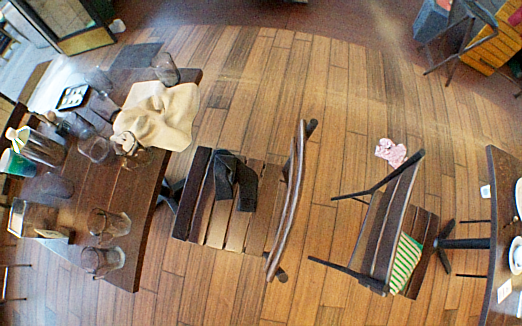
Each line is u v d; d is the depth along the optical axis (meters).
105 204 0.491
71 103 0.574
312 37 1.578
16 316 0.965
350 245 1.195
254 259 1.178
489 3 0.934
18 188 1.263
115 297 1.099
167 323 1.076
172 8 1.736
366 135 1.357
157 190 0.519
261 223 0.776
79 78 0.607
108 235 0.472
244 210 0.762
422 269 0.729
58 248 0.457
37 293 1.051
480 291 1.088
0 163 0.380
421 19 1.478
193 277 1.149
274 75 1.466
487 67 1.473
